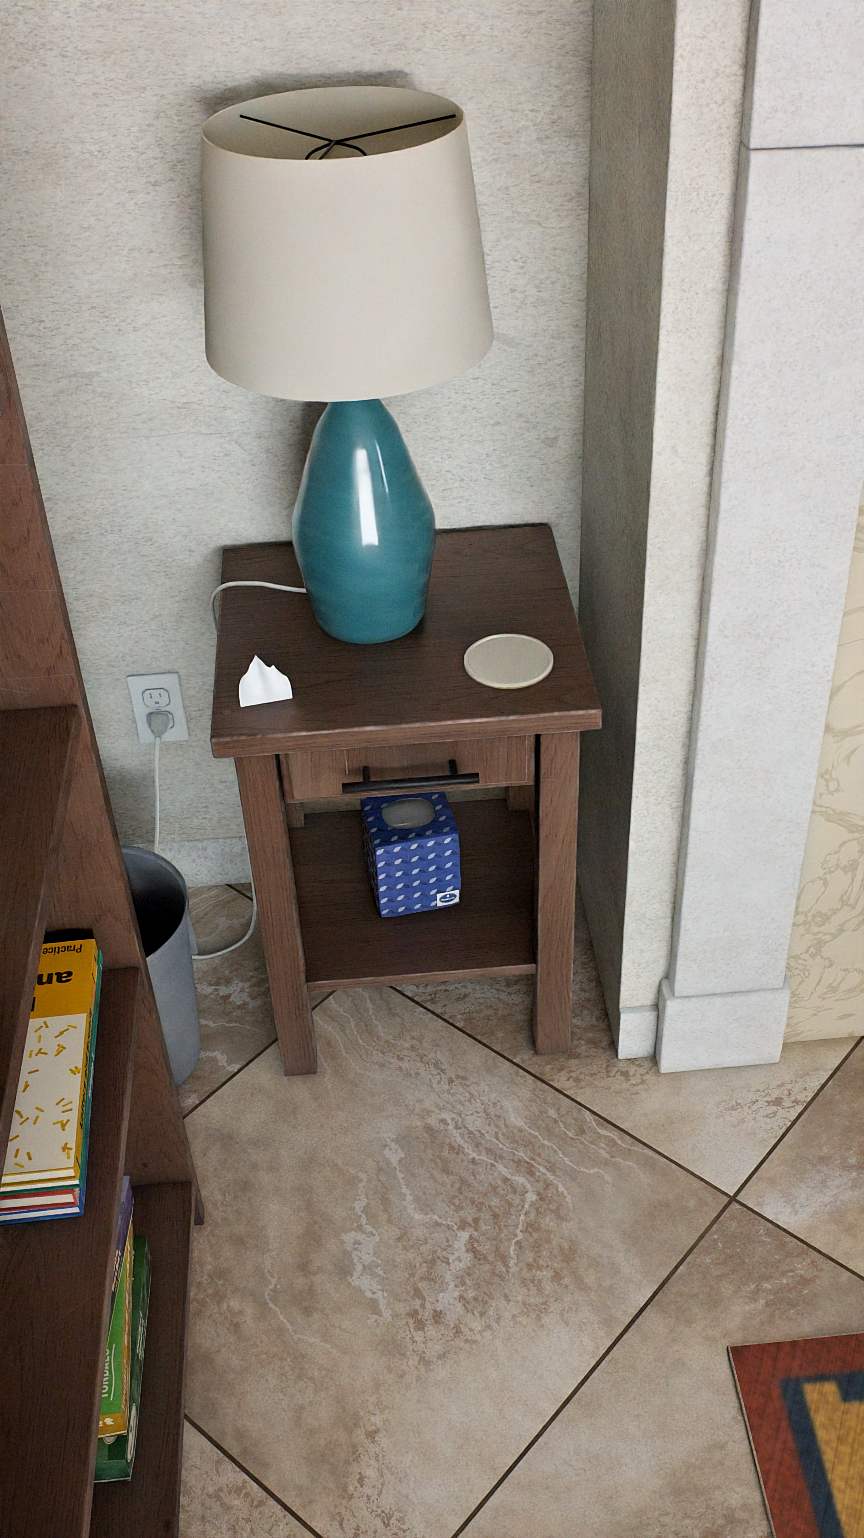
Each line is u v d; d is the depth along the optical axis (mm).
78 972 1402
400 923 1937
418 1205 1786
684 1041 1890
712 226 1281
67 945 1430
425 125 1489
